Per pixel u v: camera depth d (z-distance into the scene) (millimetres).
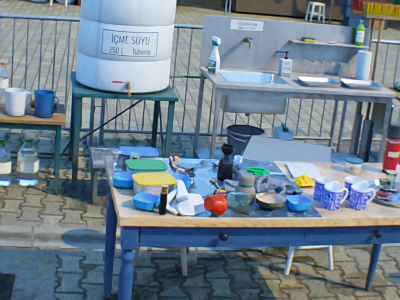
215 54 5261
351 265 4276
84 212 4738
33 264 3929
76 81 5271
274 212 3008
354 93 5177
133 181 3089
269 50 5598
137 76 4995
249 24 5517
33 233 4337
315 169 3583
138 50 4949
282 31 5579
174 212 2885
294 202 3100
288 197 3087
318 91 5121
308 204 3017
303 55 5658
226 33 5503
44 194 4967
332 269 4193
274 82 5500
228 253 4329
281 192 3160
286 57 5447
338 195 3065
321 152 4824
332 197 3064
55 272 3869
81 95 4944
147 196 2976
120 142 6318
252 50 5573
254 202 3103
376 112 5672
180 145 6408
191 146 6400
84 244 4265
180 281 3919
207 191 3185
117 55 4937
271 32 5565
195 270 4066
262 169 3515
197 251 4332
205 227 2939
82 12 5067
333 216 3014
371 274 3915
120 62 4952
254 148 4780
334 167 3679
